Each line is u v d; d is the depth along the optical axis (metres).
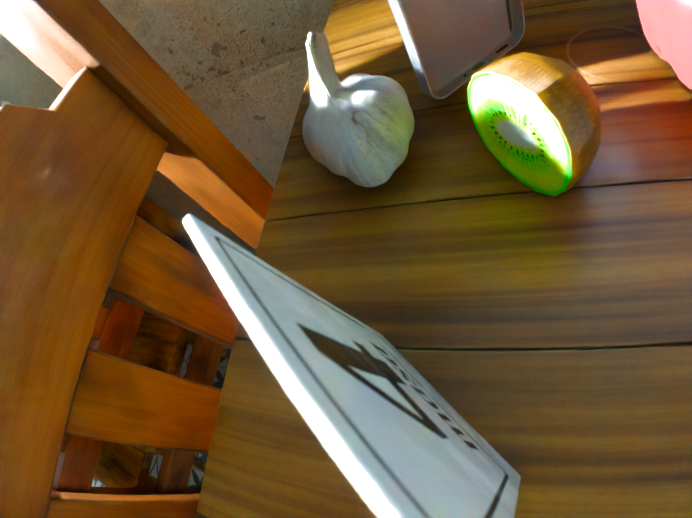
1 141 0.132
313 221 0.191
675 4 0.094
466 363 0.127
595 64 0.158
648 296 0.106
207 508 0.141
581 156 0.108
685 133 0.121
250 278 0.064
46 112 0.152
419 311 0.144
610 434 0.094
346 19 0.286
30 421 0.133
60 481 0.376
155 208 0.771
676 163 0.119
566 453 0.098
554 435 0.102
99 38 0.167
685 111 0.125
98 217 0.179
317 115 0.162
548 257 0.130
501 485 0.070
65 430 0.152
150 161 0.213
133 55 0.189
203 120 0.243
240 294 0.053
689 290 0.099
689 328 0.094
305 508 0.125
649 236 0.114
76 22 0.154
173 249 0.231
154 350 0.645
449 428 0.084
